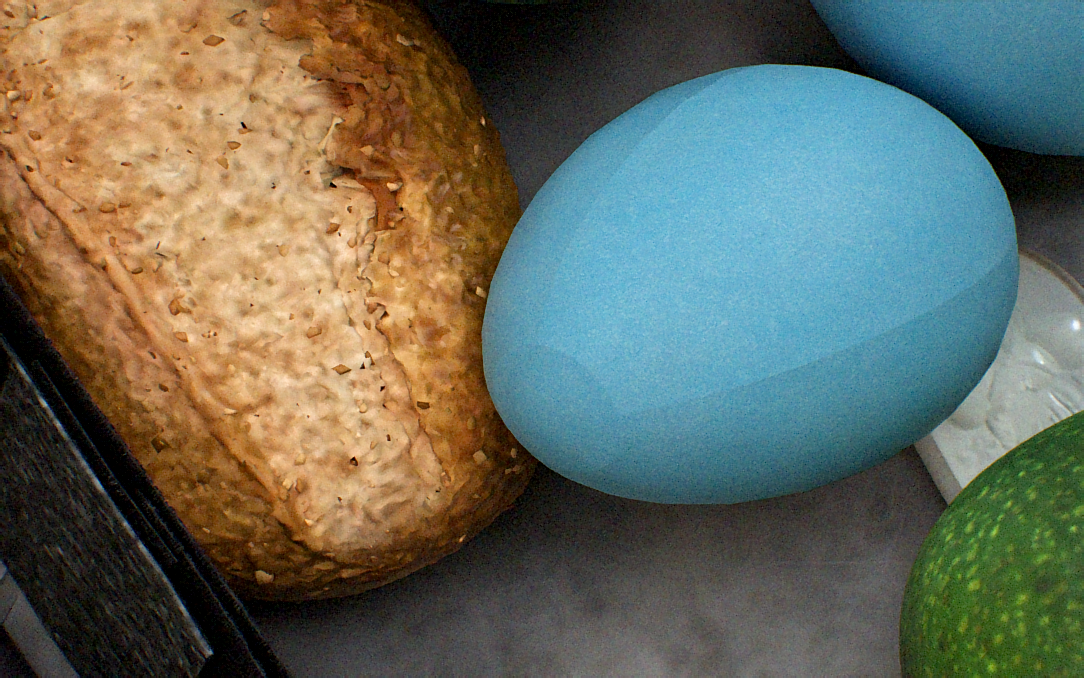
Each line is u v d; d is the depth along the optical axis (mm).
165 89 361
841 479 394
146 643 362
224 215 358
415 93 365
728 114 343
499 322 339
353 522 358
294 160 360
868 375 336
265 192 359
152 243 359
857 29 369
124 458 350
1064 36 353
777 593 392
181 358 356
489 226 366
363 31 364
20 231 364
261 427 356
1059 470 322
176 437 357
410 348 355
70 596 380
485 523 375
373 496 357
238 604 343
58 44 363
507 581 395
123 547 350
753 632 391
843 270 332
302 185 361
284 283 357
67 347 363
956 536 327
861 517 393
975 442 382
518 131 410
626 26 412
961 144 354
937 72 364
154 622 354
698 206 332
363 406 355
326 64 360
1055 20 352
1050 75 358
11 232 365
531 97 411
